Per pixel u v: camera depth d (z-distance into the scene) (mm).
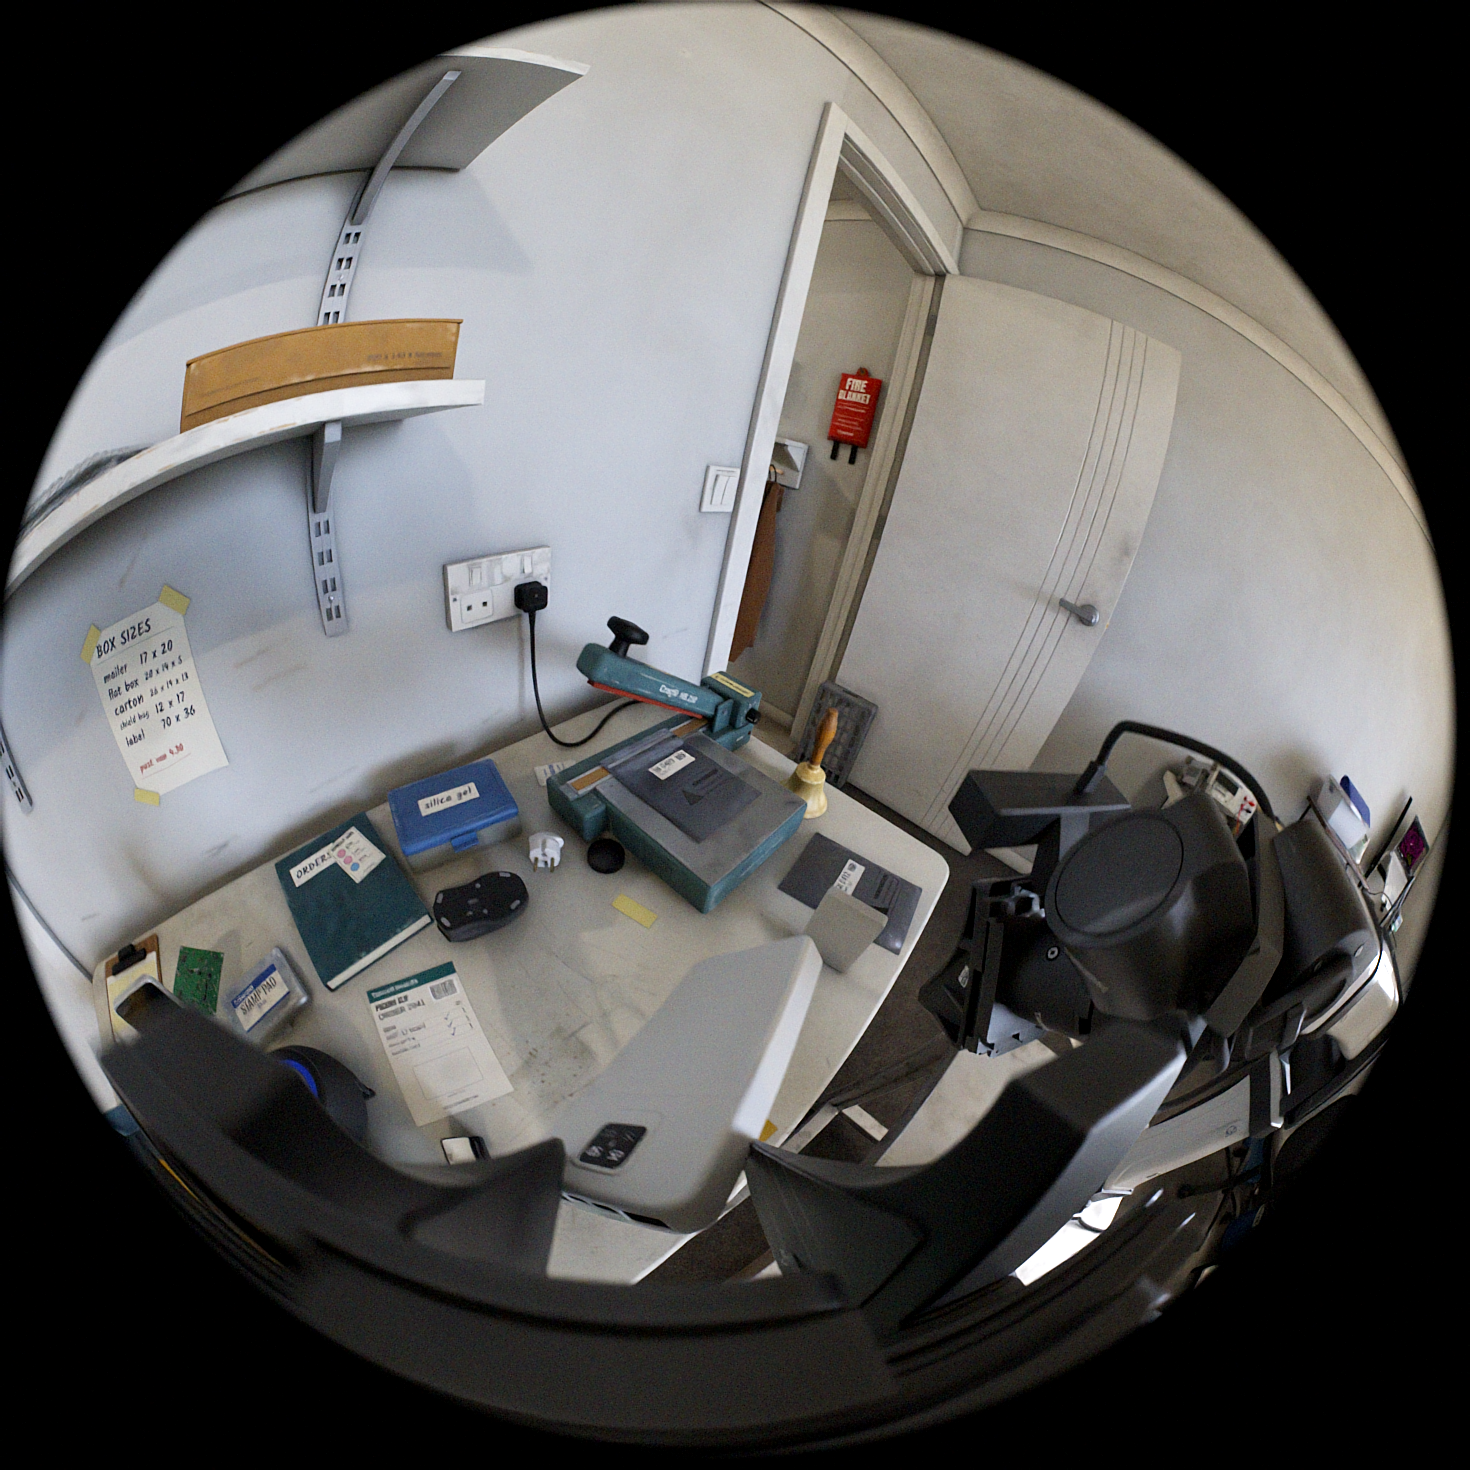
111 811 147
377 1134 196
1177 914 74
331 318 177
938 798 1648
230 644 270
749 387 659
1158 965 77
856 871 550
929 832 1722
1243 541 660
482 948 388
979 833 178
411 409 194
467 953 378
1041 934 173
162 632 187
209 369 64
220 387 79
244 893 311
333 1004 276
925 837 1708
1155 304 473
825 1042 375
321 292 150
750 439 727
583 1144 89
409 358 176
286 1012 231
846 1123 807
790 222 450
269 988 238
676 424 603
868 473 1408
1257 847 82
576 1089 299
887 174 425
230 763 308
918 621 1467
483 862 472
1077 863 121
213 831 299
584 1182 73
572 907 455
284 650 332
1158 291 426
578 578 633
